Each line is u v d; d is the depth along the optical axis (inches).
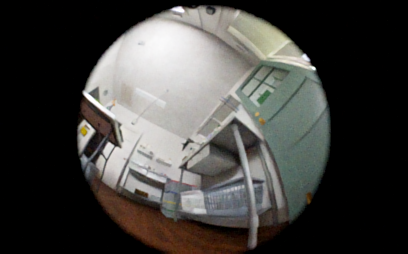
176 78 82.48
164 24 35.30
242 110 56.70
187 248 6.16
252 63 62.25
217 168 39.45
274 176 22.26
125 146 75.52
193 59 68.59
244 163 17.76
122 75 69.12
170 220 28.61
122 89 82.86
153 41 48.86
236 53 60.84
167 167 100.34
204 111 110.33
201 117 116.64
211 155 31.91
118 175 52.47
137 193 48.29
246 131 30.06
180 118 118.88
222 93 93.06
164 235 10.15
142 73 73.91
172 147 123.19
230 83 84.31
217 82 84.84
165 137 126.11
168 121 122.96
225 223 11.91
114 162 57.34
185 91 93.13
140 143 95.79
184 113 113.31
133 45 44.79
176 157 117.09
